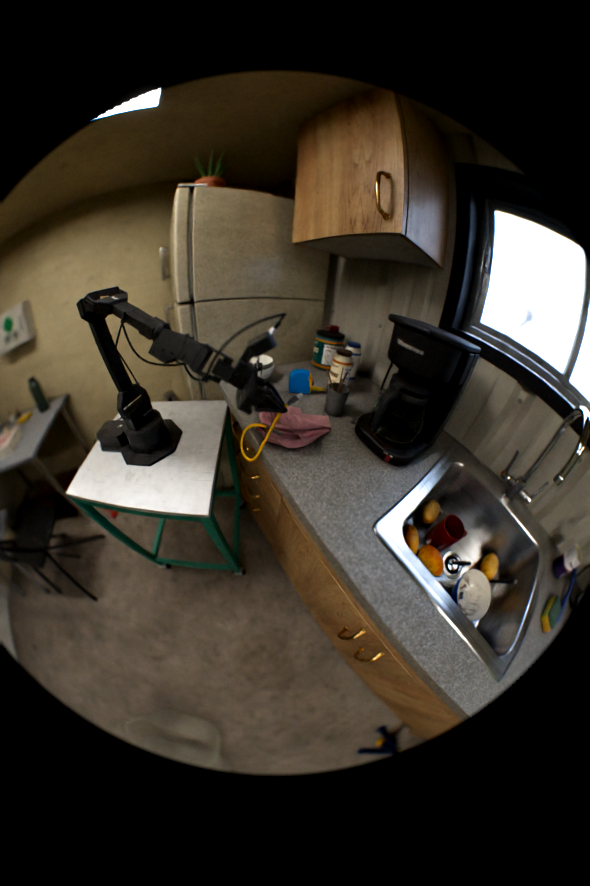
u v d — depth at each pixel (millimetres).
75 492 364
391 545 282
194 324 674
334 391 536
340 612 392
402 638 149
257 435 506
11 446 471
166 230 780
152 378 1345
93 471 432
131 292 923
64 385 952
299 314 846
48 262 436
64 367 895
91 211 409
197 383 813
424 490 374
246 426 532
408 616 177
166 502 404
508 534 269
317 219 419
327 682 413
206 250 514
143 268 870
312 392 697
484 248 258
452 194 183
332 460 450
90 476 417
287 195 773
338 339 768
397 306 597
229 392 668
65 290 636
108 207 462
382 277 604
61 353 834
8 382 593
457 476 449
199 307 634
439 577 326
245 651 569
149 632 546
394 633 160
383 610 195
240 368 360
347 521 330
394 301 599
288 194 762
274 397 390
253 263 617
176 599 744
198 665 462
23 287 390
